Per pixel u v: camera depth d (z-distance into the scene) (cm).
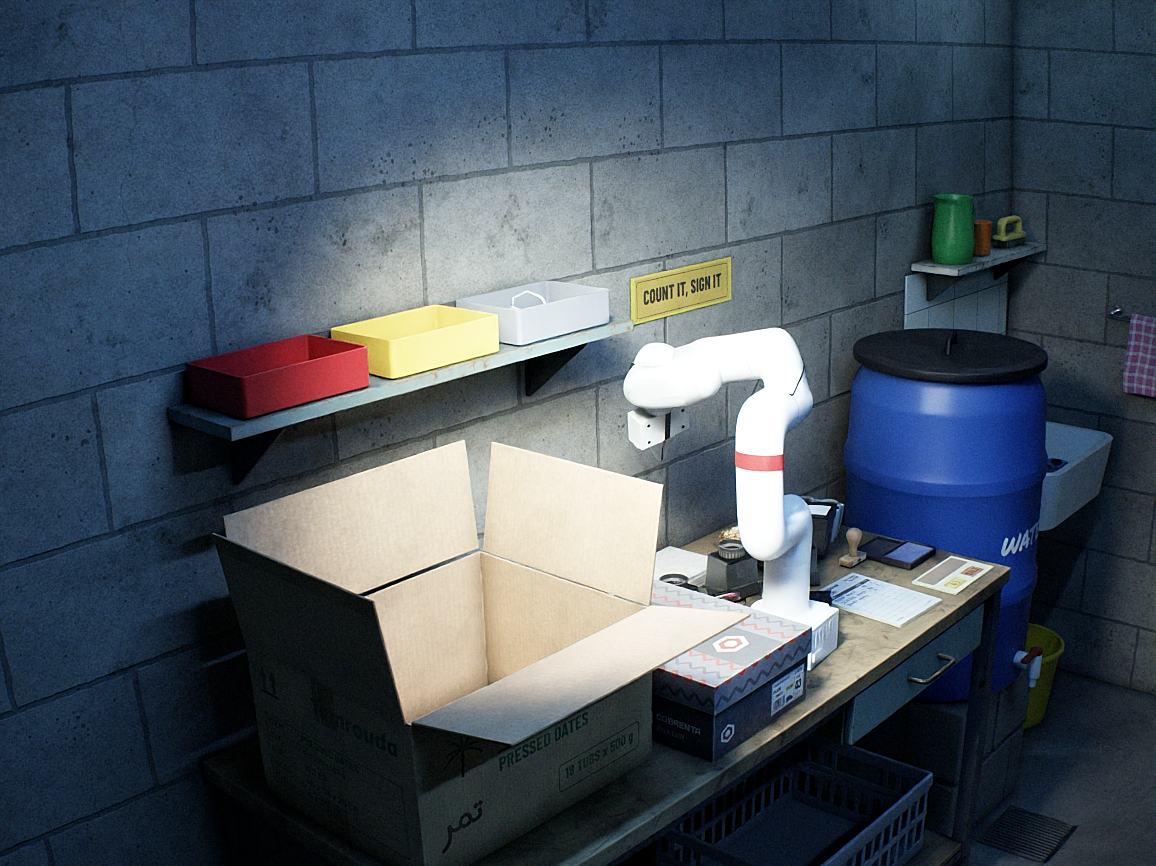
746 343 218.0
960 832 279.5
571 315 220.3
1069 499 340.4
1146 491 366.8
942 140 338.3
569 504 201.3
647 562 191.8
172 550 189.8
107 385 177.3
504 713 157.4
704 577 261.9
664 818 185.0
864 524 303.1
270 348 195.0
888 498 295.0
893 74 314.7
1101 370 368.9
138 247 177.0
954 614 245.4
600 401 254.7
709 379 219.2
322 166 197.8
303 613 165.9
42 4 158.3
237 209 188.0
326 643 164.9
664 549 274.1
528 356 213.5
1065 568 391.1
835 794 328.2
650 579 191.6
